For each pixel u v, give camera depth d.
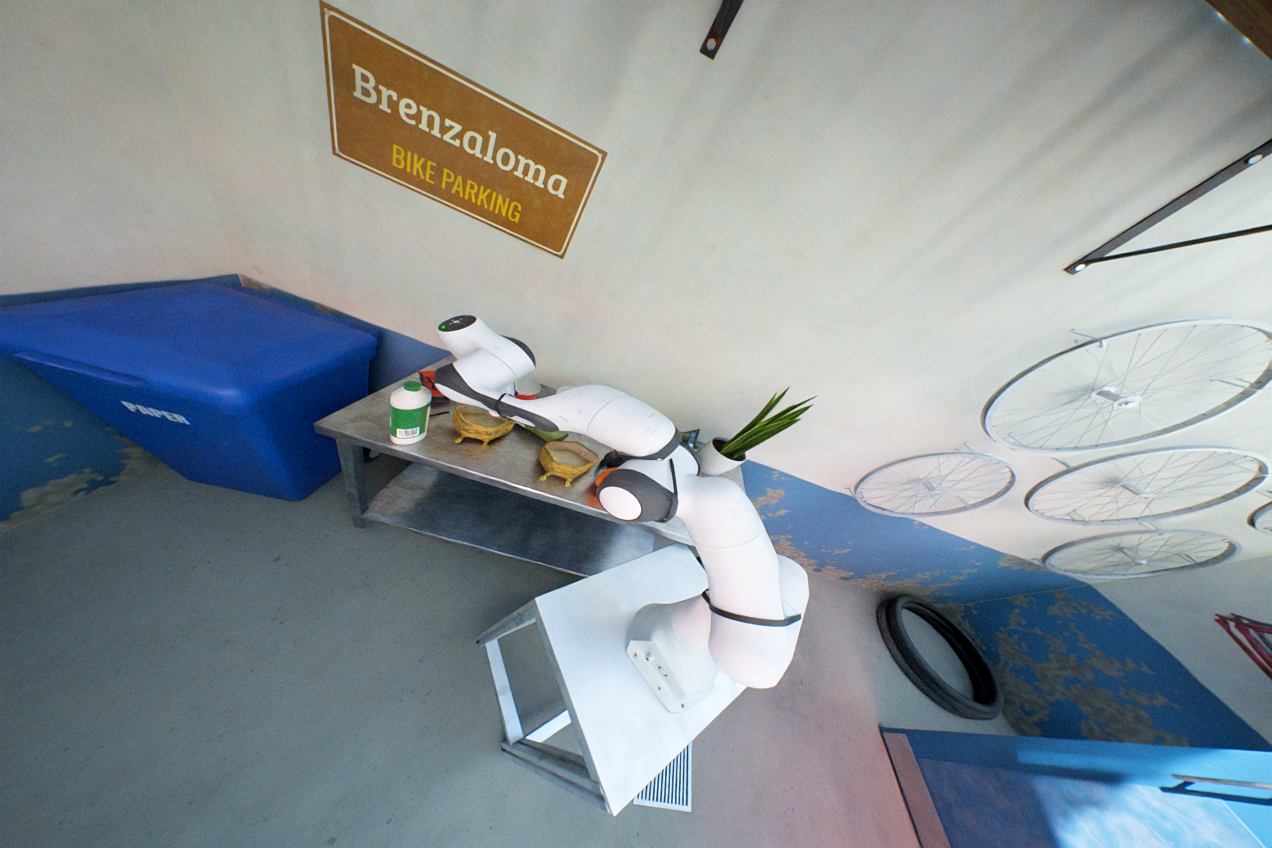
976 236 0.738
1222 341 0.828
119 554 0.971
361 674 0.968
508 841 0.836
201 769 0.752
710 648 0.451
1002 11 0.524
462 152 0.746
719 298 0.913
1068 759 1.016
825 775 1.221
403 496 1.264
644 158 0.715
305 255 0.980
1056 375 0.948
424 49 0.638
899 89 0.597
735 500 0.449
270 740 0.818
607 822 0.925
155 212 0.820
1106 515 1.352
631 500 0.430
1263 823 0.763
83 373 0.635
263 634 0.955
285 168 0.819
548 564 1.272
